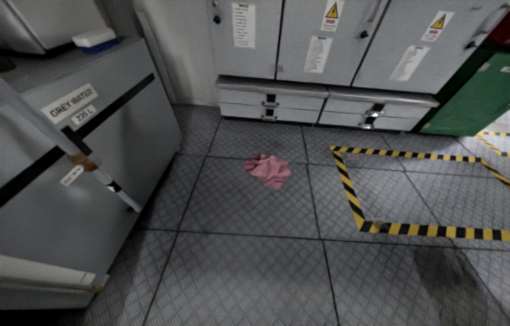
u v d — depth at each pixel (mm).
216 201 879
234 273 672
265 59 1017
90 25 585
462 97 1131
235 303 610
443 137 1439
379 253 763
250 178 995
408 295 665
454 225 885
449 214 928
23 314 553
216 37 942
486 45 1075
